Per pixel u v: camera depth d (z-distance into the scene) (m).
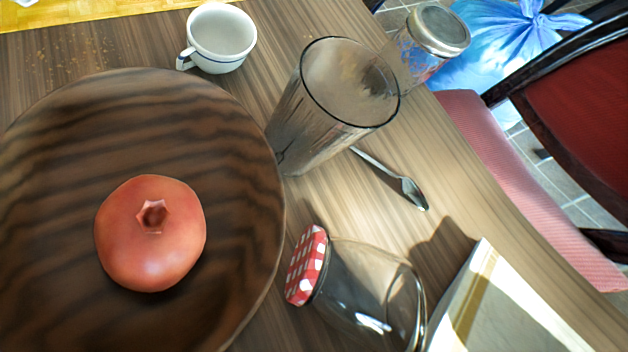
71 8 0.448
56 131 0.315
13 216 0.270
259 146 0.331
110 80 0.335
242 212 0.323
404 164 0.433
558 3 1.571
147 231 0.230
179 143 0.357
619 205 0.750
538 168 1.472
